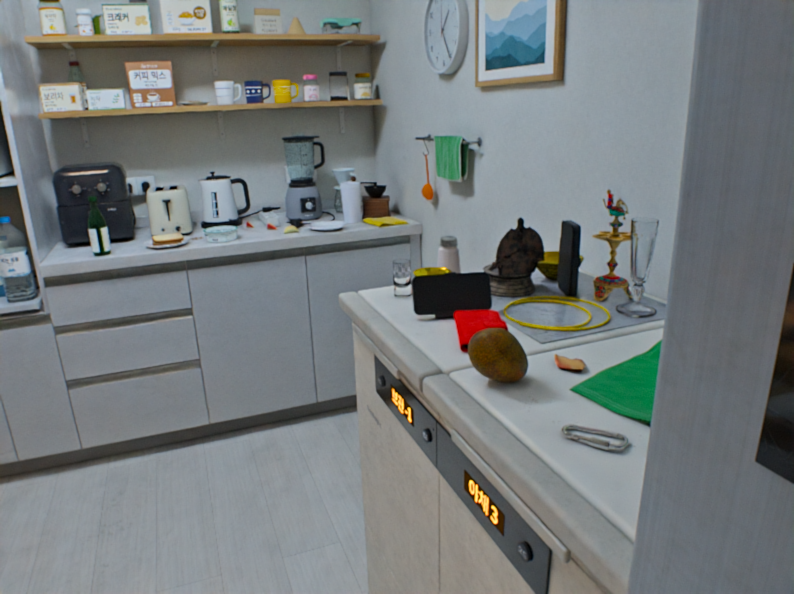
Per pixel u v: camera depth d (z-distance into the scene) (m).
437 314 1.086
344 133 2.848
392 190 2.772
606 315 1.077
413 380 0.897
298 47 2.656
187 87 2.534
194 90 2.547
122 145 2.504
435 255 2.409
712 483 0.293
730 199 0.262
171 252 2.138
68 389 2.158
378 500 1.313
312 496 2.088
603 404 0.758
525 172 1.712
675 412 0.312
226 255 2.216
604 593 0.559
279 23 2.457
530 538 0.673
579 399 0.779
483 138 1.911
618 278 1.155
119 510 2.030
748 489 0.273
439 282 1.091
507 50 1.672
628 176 1.324
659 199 1.247
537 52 1.541
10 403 2.092
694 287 0.288
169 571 1.747
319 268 2.389
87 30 2.169
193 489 2.142
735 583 0.286
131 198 2.578
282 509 2.022
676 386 0.308
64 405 2.167
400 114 2.546
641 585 0.355
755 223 0.251
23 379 2.087
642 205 1.296
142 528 1.938
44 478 2.220
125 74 2.430
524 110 1.670
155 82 2.303
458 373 0.869
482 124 1.904
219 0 2.335
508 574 0.749
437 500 0.957
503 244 1.159
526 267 1.191
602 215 1.426
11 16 2.032
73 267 2.028
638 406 0.749
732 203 0.261
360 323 1.134
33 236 1.987
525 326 1.037
